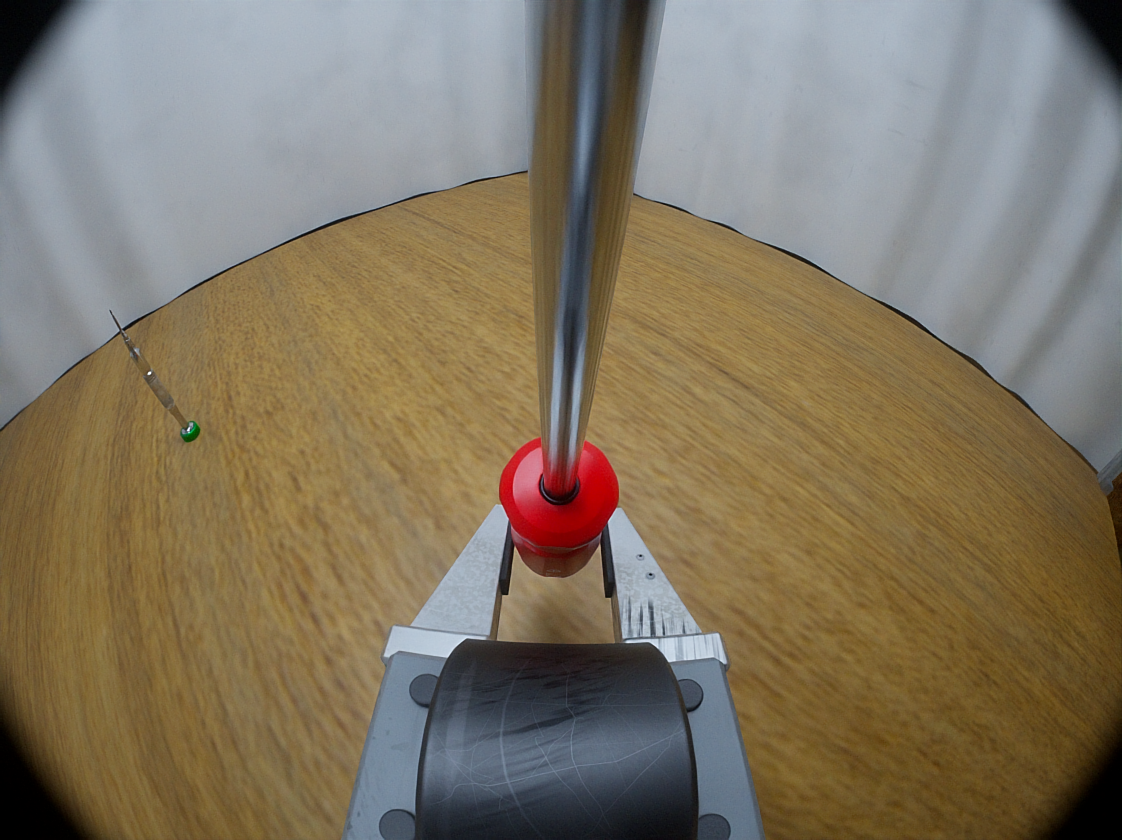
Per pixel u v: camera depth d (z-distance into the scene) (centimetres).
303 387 30.0
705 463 26.1
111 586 14.7
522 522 6.8
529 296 40.5
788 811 10.8
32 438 21.5
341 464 24.7
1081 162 14.0
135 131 25.6
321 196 57.2
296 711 13.5
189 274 45.3
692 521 22.9
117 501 19.4
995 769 8.1
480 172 77.6
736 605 19.1
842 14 27.9
